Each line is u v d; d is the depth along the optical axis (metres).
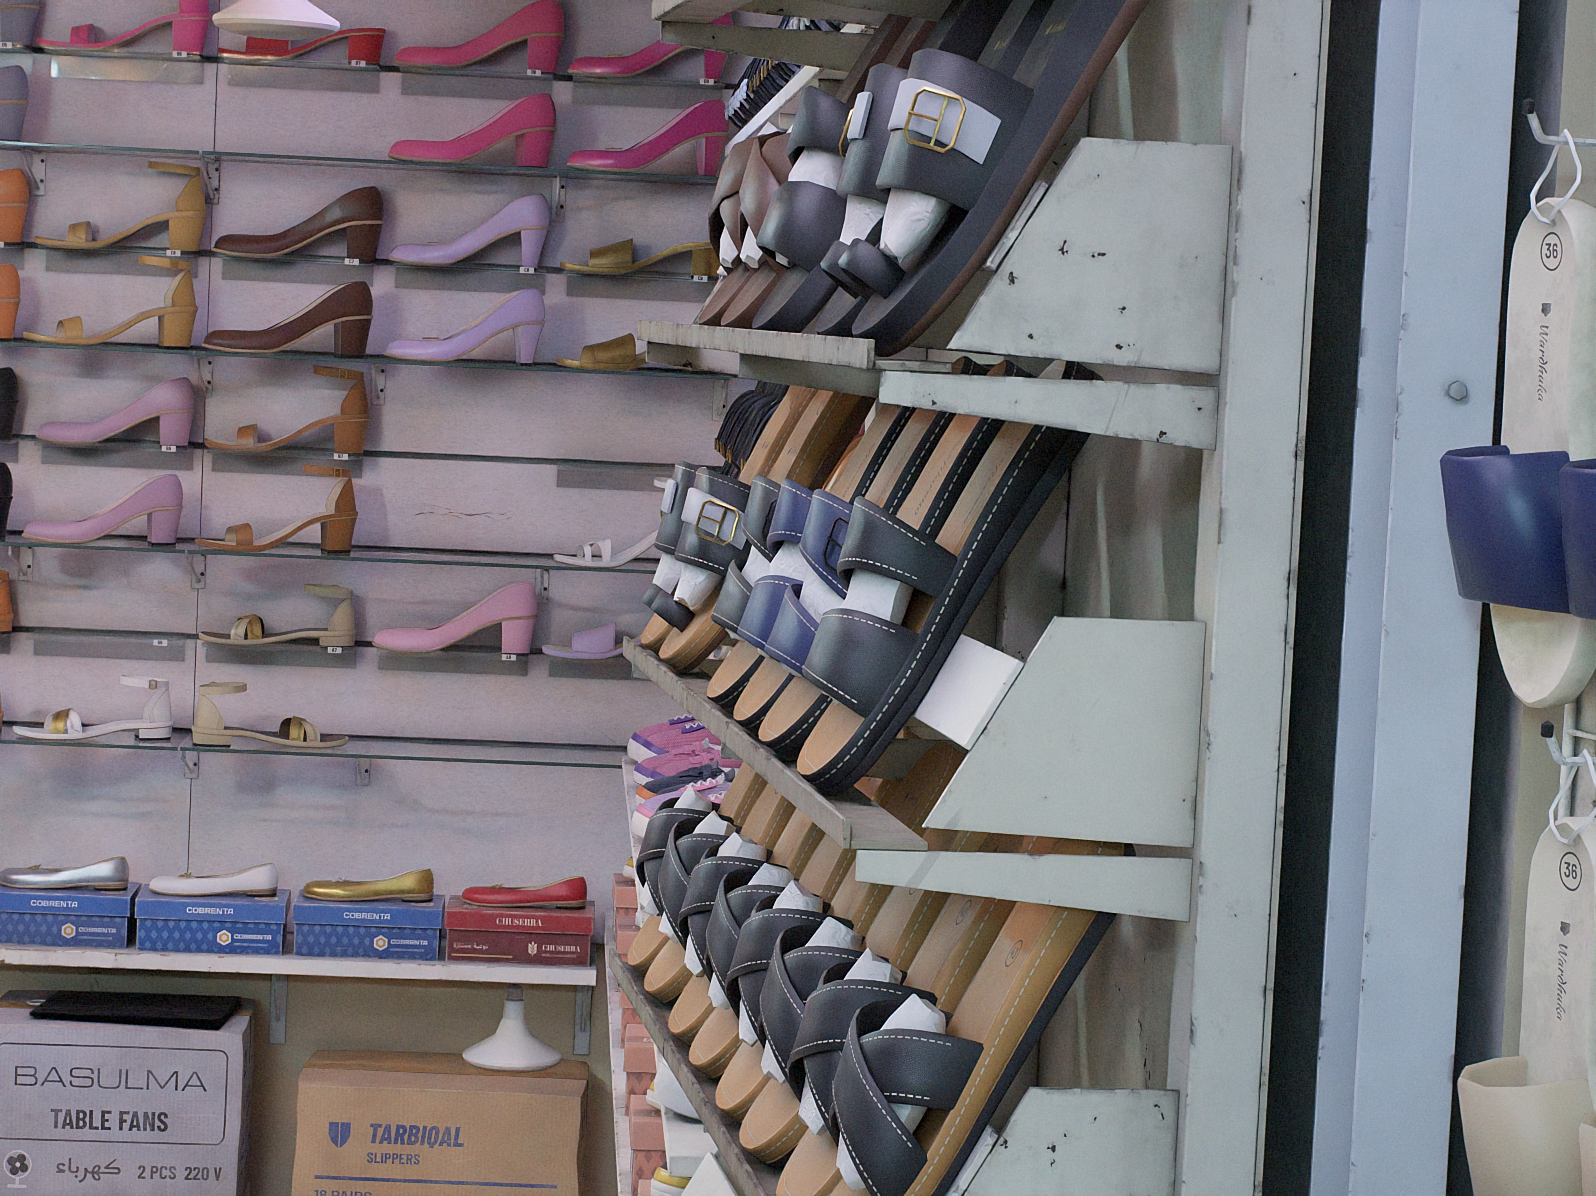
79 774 6.245
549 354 6.239
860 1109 2.061
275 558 6.237
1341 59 2.451
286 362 6.214
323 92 6.184
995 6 2.432
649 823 3.021
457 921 6.080
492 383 6.237
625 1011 5.133
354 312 6.065
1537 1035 1.827
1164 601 2.292
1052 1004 2.066
